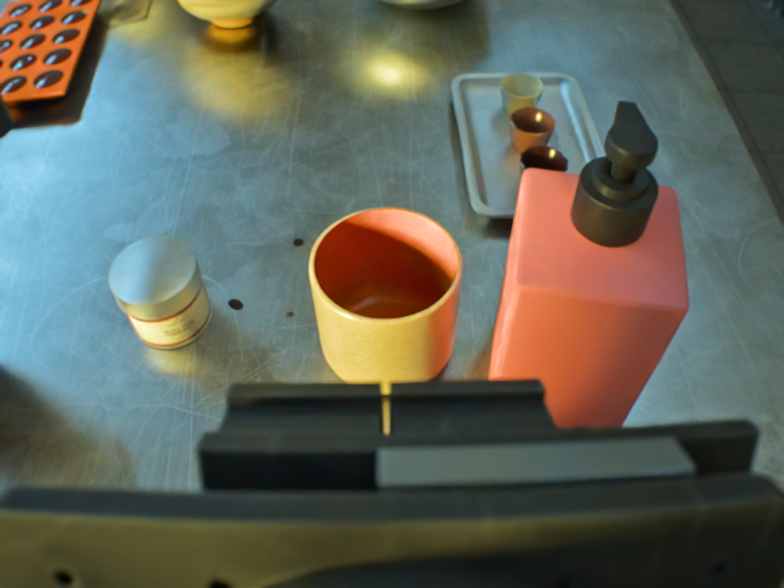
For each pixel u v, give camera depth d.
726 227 0.475
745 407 0.384
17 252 0.478
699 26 2.295
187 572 0.076
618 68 0.602
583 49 0.621
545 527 0.074
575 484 0.082
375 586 0.071
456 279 0.349
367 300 0.438
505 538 0.074
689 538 0.075
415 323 0.337
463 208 0.493
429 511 0.076
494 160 0.520
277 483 0.091
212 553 0.075
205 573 0.076
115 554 0.076
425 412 0.106
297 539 0.075
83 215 0.500
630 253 0.291
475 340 0.421
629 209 0.271
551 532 0.074
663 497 0.076
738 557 0.076
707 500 0.074
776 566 0.076
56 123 0.574
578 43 0.628
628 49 0.622
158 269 0.398
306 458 0.090
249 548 0.075
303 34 0.647
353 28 0.651
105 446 0.380
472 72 0.599
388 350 0.352
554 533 0.074
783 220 1.689
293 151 0.537
